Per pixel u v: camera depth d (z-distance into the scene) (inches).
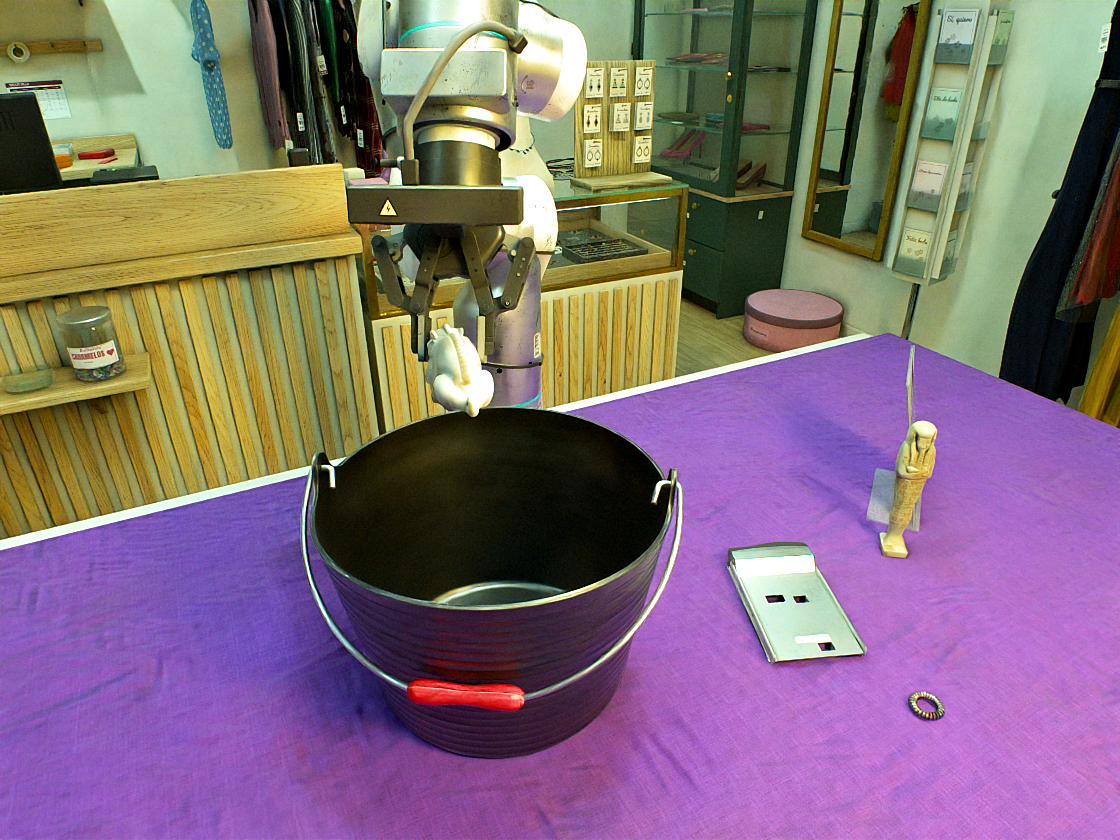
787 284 150.83
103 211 57.37
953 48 91.82
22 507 63.26
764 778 26.29
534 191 37.36
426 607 21.50
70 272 57.03
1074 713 28.51
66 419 62.34
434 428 32.19
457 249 23.45
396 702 26.90
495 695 23.05
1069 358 93.75
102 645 31.97
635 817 25.01
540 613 21.92
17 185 61.65
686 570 36.56
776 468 44.93
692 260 150.97
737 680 30.34
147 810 25.07
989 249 109.73
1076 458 45.77
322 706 29.19
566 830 24.60
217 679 30.36
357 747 27.50
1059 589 34.99
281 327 67.09
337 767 26.73
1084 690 29.52
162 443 66.57
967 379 56.20
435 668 23.60
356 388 72.97
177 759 26.93
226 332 65.00
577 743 27.69
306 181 63.39
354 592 23.03
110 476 66.09
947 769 26.46
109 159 112.69
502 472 33.55
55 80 116.71
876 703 29.19
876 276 130.05
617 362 86.45
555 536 34.11
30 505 63.47
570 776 26.44
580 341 83.36
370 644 24.98
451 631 22.11
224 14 123.60
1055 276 84.83
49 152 61.30
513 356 39.83
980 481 43.51
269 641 32.31
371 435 75.98
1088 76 91.86
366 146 129.81
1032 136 100.12
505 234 23.65
